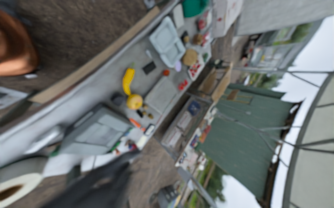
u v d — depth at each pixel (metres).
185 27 0.781
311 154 1.722
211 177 9.862
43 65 0.916
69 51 0.973
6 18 0.654
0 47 0.537
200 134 2.244
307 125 1.946
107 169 0.112
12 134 0.368
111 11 1.079
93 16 1.006
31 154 0.450
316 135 1.814
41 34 0.871
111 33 1.127
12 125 0.377
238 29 3.524
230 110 3.674
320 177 1.530
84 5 0.958
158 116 0.924
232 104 3.773
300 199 1.584
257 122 3.149
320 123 1.874
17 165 0.418
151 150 2.499
